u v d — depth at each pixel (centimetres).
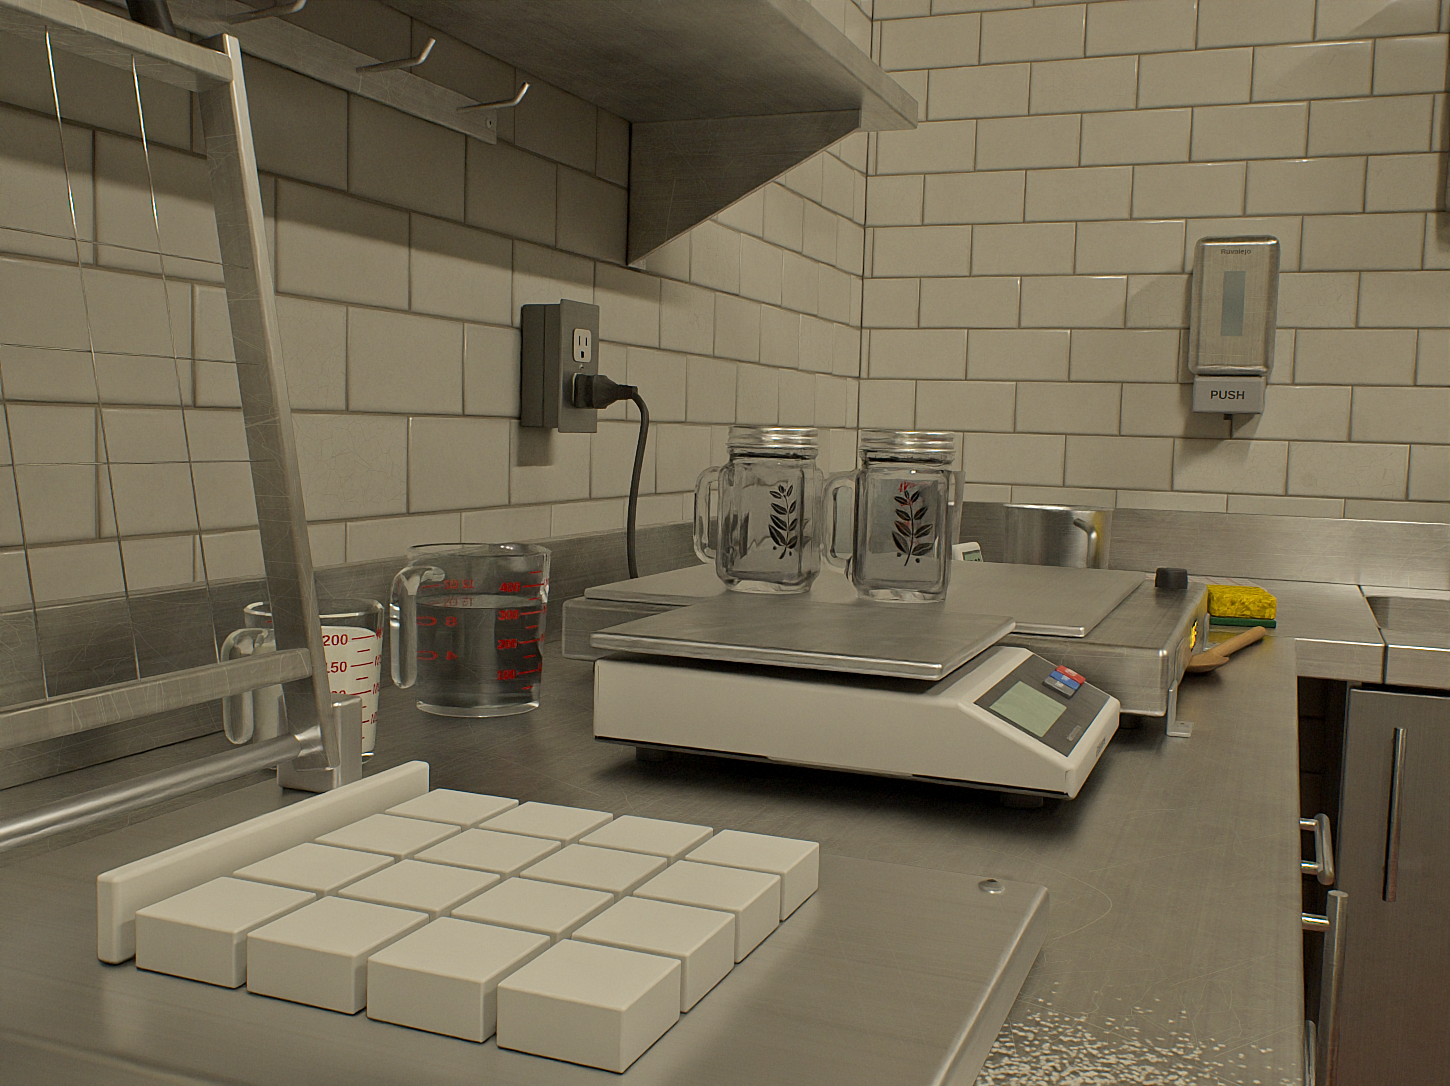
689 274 157.8
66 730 49.1
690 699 77.4
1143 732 91.9
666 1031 39.5
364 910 43.3
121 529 82.9
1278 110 195.8
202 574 89.3
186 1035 38.4
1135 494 206.5
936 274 215.3
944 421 216.4
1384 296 192.4
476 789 73.1
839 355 210.9
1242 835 68.6
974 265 213.1
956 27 211.7
